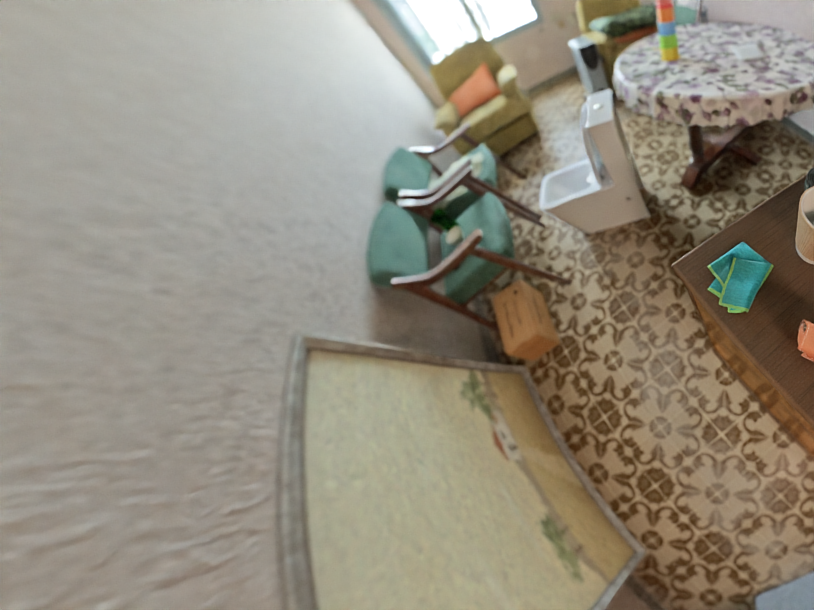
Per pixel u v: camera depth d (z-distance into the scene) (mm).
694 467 1024
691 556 822
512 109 1578
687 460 1036
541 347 1136
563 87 2383
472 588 260
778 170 1830
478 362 843
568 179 1350
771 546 865
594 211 1367
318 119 395
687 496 959
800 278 456
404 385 466
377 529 195
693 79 1049
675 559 808
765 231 494
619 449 1028
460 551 304
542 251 1453
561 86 2399
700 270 452
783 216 512
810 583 720
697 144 1494
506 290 1114
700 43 1269
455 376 696
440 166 1407
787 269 462
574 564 534
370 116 700
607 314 1316
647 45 1261
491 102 1550
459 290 850
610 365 1202
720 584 761
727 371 1234
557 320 1275
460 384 697
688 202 1662
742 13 1582
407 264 642
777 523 920
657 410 1129
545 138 1949
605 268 1431
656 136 1949
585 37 1787
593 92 1979
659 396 1159
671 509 924
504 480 591
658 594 709
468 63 1381
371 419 317
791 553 848
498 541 407
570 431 1034
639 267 1446
